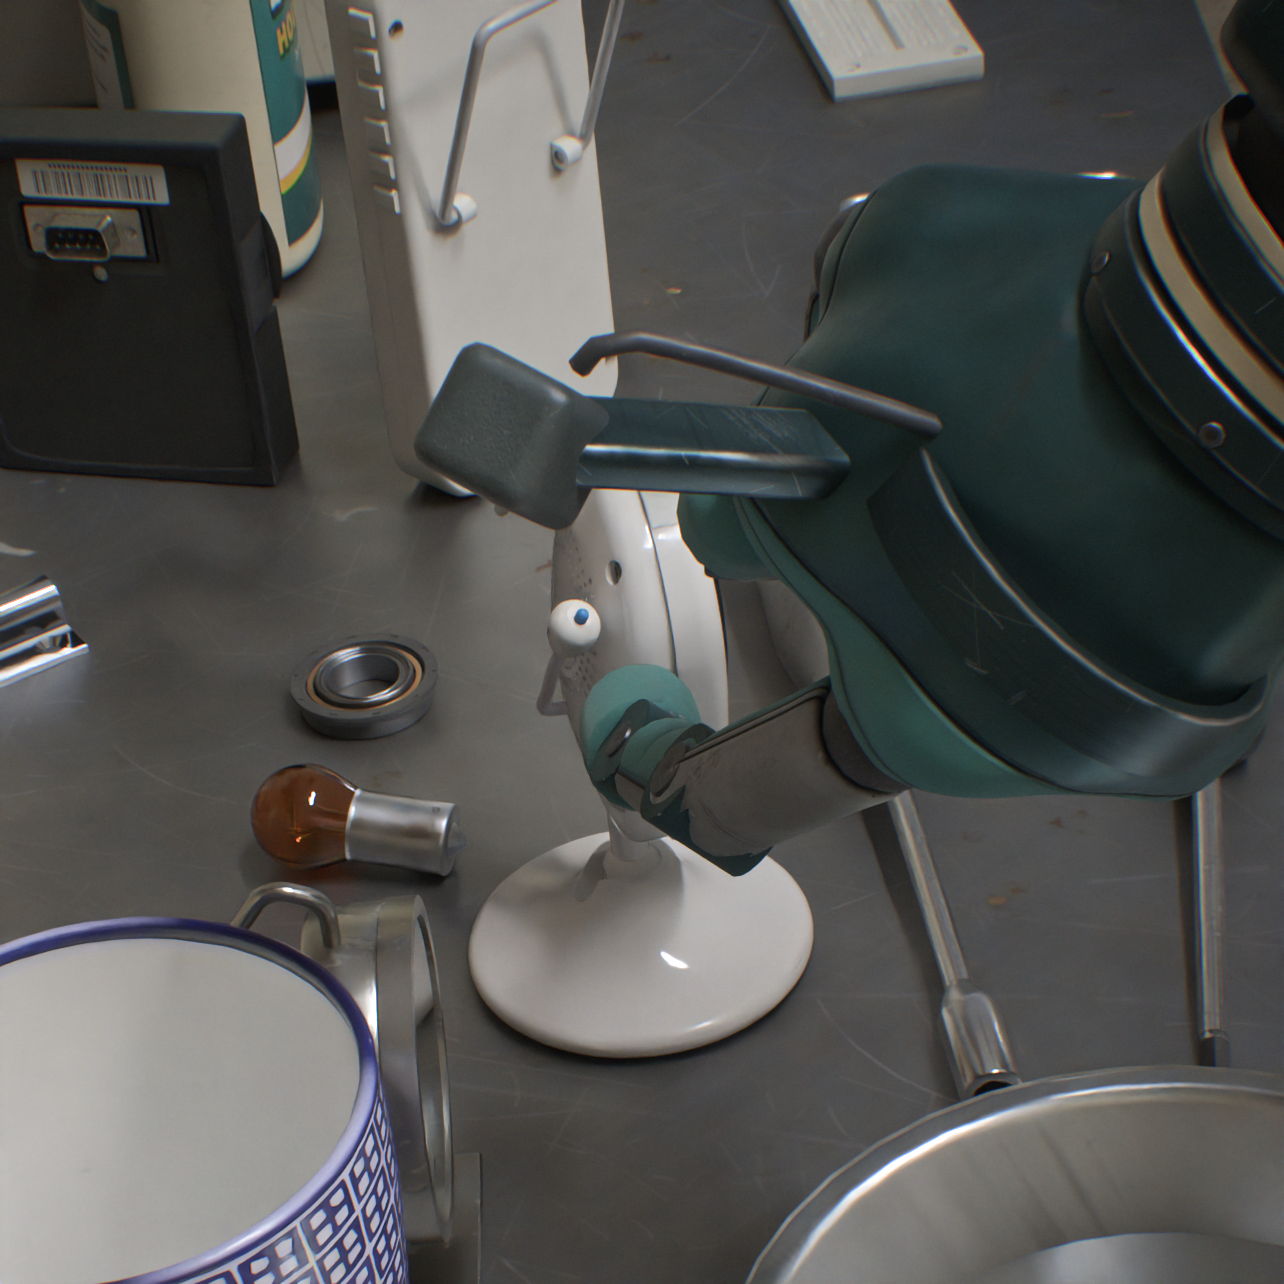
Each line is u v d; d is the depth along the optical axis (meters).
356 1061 0.518
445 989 0.703
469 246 0.816
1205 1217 0.606
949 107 1.001
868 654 0.483
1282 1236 0.602
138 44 0.904
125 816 0.763
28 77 1.025
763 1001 0.681
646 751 0.568
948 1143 0.599
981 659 0.457
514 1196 0.652
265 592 0.830
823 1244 0.585
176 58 0.904
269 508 0.861
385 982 0.593
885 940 0.701
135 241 0.835
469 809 0.751
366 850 0.727
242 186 0.827
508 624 0.808
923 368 0.463
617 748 0.582
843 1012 0.685
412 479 0.865
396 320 0.822
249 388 0.851
